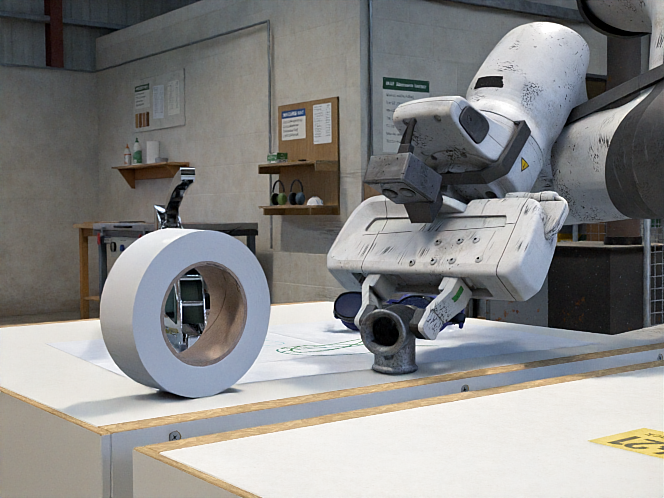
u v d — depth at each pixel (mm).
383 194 754
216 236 648
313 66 6811
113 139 9512
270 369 754
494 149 763
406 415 584
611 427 549
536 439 522
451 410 598
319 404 635
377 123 6493
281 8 7105
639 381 692
